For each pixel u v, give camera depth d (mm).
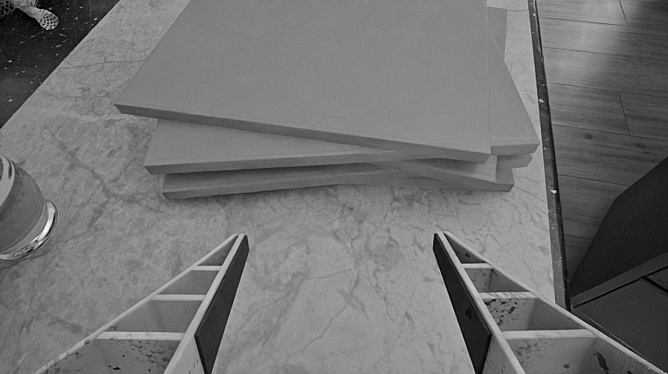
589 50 1603
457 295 100
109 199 237
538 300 89
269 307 192
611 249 912
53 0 391
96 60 320
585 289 894
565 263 199
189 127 217
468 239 206
